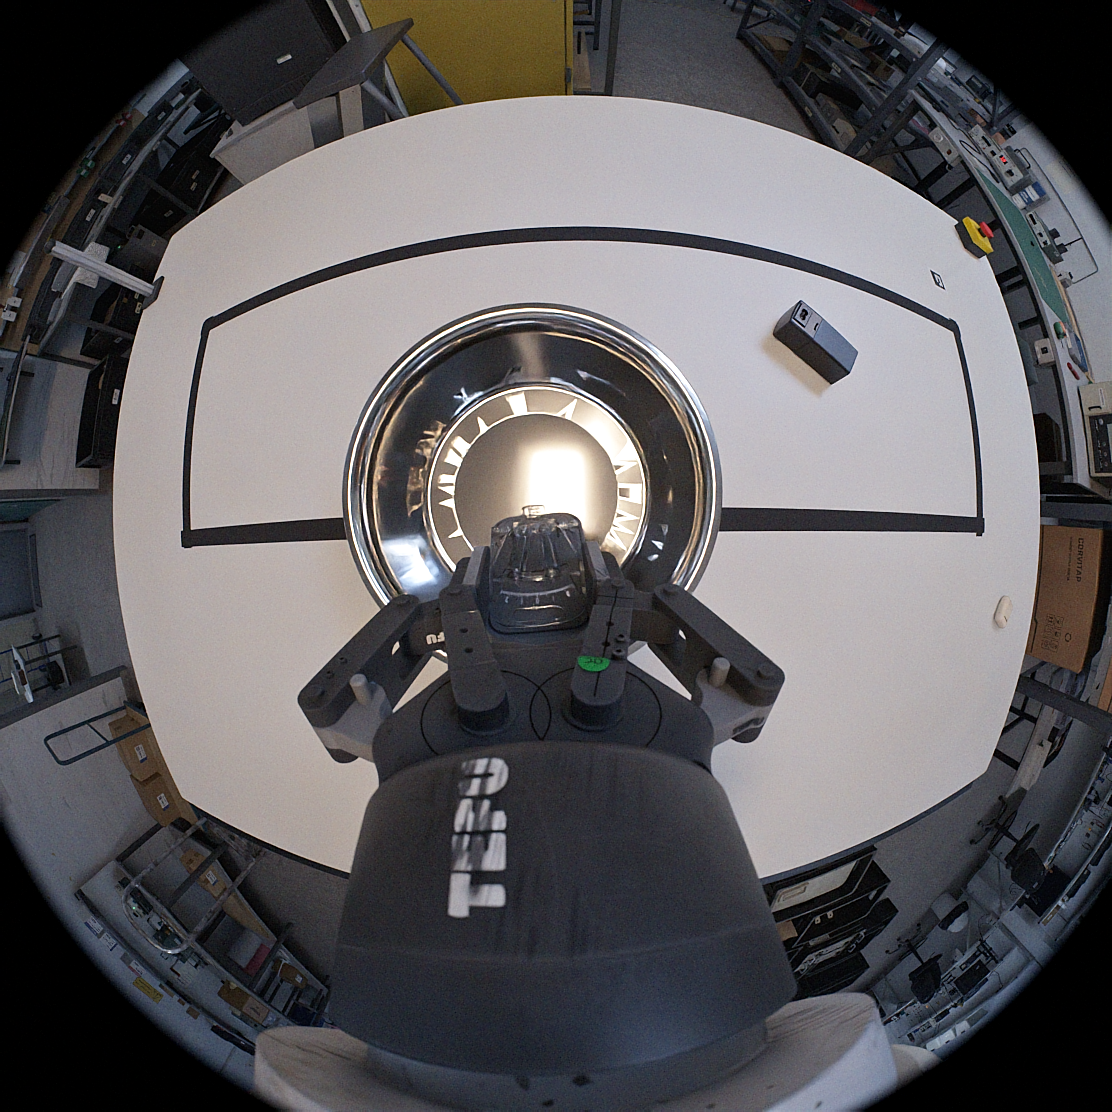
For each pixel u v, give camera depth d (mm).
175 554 379
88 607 1289
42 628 1339
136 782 1015
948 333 345
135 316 859
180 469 367
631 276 350
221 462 367
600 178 334
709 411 365
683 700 88
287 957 1301
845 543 377
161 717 408
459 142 323
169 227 890
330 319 352
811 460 369
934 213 313
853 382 359
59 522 1224
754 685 90
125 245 559
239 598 384
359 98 433
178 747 414
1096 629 345
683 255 347
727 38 852
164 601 386
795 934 1037
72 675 1368
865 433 365
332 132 317
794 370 359
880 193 318
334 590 382
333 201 330
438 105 565
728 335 356
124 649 1310
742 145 320
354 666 95
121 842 704
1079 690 465
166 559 379
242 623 387
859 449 367
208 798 424
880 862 1446
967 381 352
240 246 331
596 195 338
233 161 439
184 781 423
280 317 350
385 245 343
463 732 79
